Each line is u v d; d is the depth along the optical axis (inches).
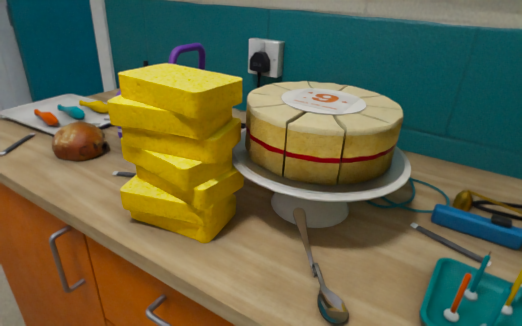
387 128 16.38
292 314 14.84
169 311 20.14
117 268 21.78
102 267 23.00
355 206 22.45
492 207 22.93
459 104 27.17
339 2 29.18
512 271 17.62
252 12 33.86
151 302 20.98
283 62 34.08
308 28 31.46
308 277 16.79
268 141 17.17
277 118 16.53
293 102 18.65
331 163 16.22
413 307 15.38
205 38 38.07
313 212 20.67
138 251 17.95
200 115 15.16
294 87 21.77
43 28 74.36
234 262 17.51
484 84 25.78
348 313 14.69
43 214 25.24
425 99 28.38
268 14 33.04
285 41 33.14
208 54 38.67
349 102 19.07
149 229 19.57
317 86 22.12
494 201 21.53
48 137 30.26
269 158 17.48
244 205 22.08
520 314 15.09
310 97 19.63
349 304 15.42
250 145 18.70
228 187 18.35
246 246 18.62
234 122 18.31
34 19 72.36
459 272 17.09
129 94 17.15
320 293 15.58
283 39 33.17
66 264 26.51
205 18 37.09
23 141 29.05
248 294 15.72
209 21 36.96
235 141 18.45
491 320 13.82
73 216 20.51
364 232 20.07
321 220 20.40
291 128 16.04
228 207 19.99
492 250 19.03
